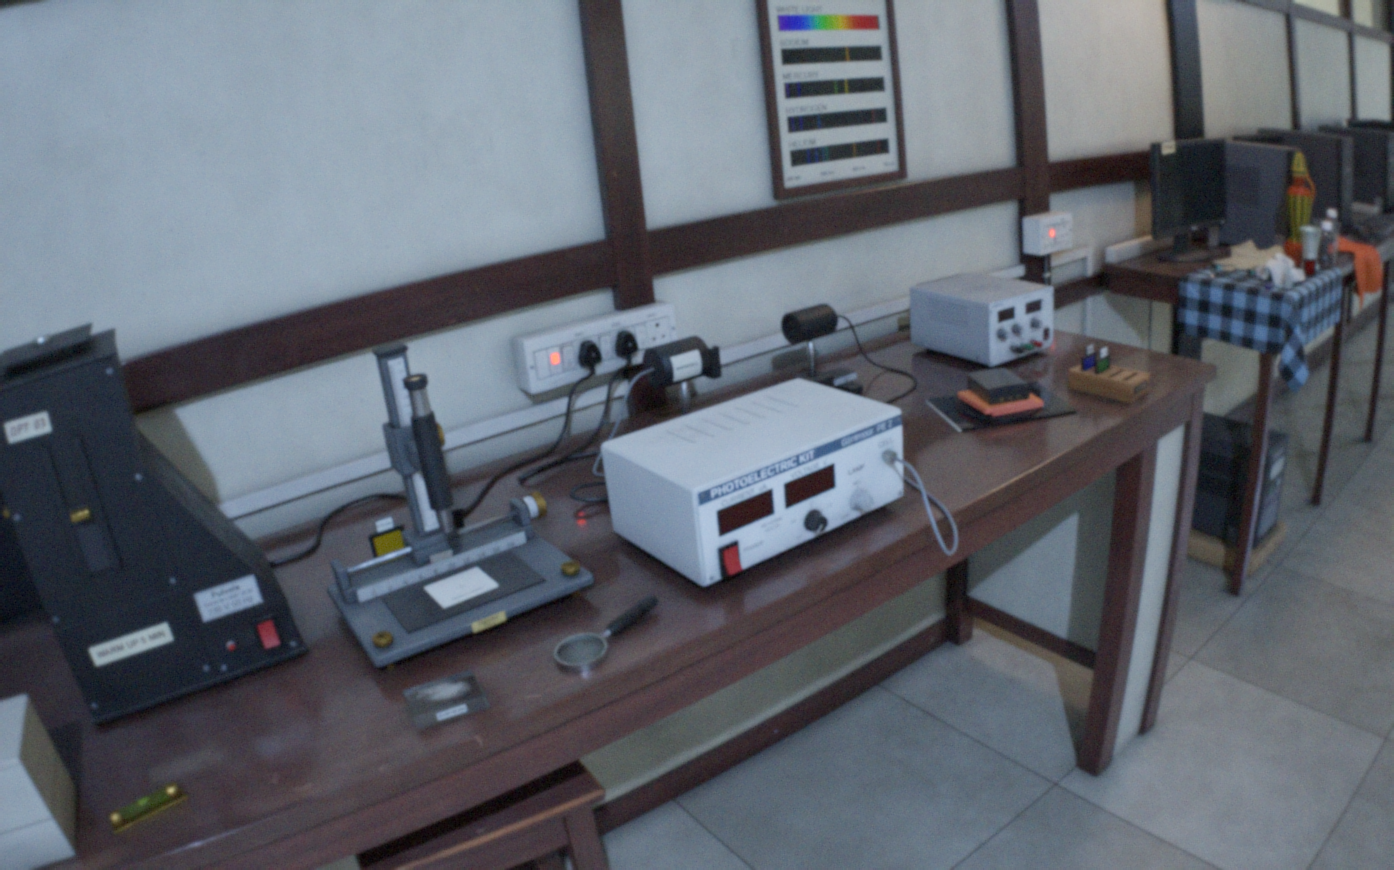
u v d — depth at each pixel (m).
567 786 1.087
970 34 1.958
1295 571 2.339
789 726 2.036
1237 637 2.114
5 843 0.599
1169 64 2.517
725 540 1.028
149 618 0.853
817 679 2.073
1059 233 2.170
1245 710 1.843
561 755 0.910
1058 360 1.690
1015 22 2.006
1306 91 3.327
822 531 1.116
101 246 1.082
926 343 1.796
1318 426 3.263
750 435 1.117
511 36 1.368
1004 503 1.259
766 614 1.007
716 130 1.631
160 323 1.161
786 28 1.655
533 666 0.933
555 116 1.448
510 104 1.398
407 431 1.016
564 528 1.234
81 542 0.791
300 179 1.237
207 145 1.142
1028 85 2.077
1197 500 2.521
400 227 1.345
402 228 1.347
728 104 1.632
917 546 1.136
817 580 1.047
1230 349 3.166
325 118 1.235
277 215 1.230
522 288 1.464
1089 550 1.898
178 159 1.121
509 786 0.881
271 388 1.283
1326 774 1.570
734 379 1.785
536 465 1.454
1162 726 1.865
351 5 1.209
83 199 1.050
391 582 1.040
